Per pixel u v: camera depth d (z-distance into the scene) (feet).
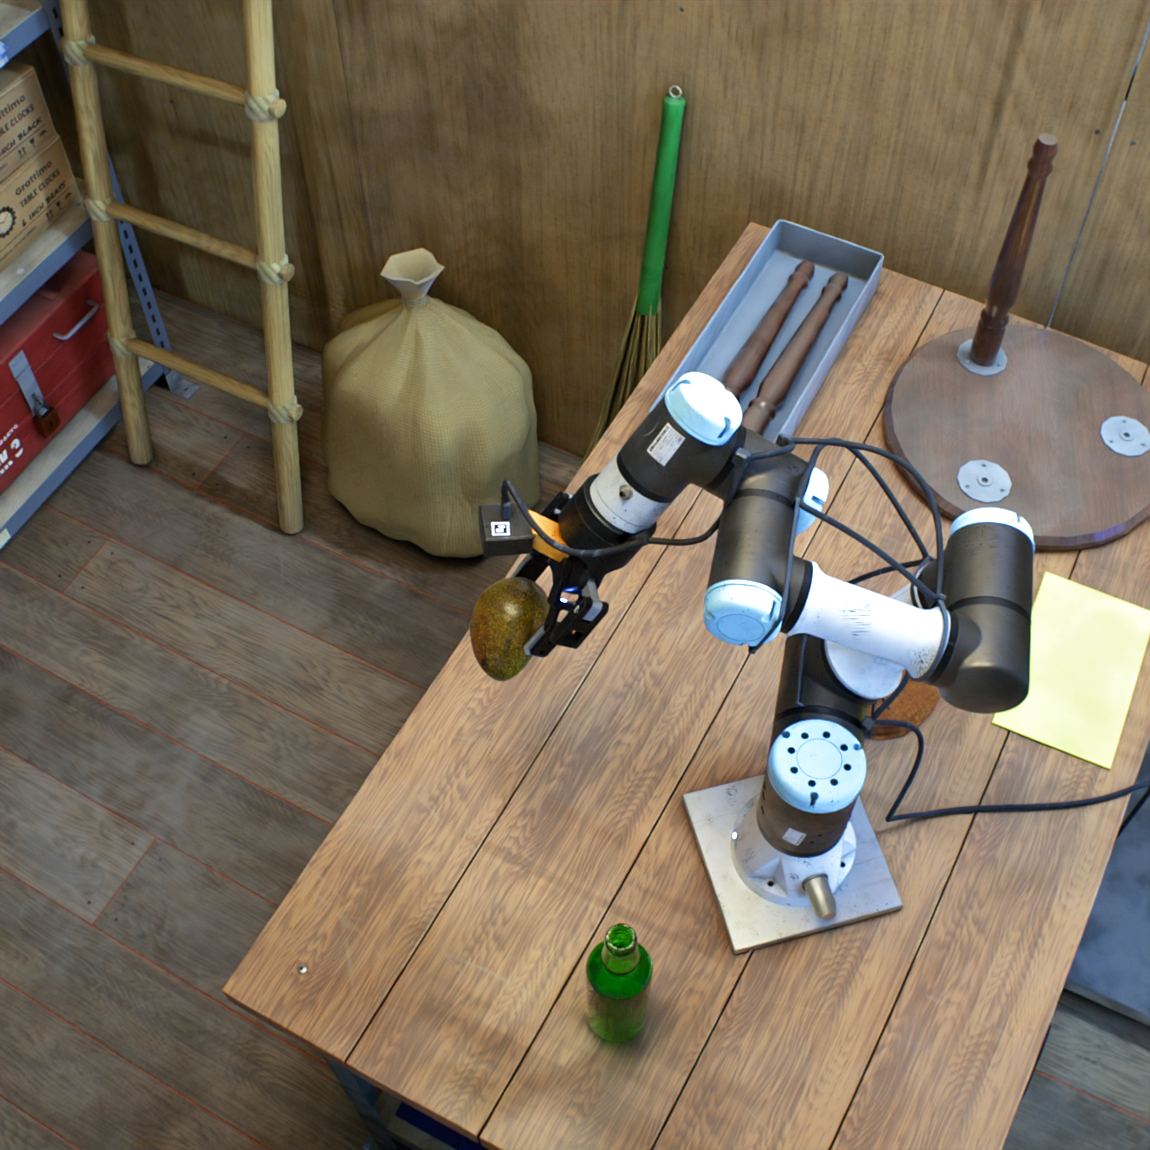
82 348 8.788
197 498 9.043
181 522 8.931
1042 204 5.966
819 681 4.340
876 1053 4.327
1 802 7.784
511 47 6.803
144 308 8.962
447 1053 4.363
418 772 4.951
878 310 6.245
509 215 7.755
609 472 3.834
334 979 4.512
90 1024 7.027
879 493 5.636
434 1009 4.449
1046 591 5.329
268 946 4.580
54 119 9.196
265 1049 6.951
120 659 8.336
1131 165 5.588
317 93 7.747
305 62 7.598
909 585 4.081
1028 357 5.968
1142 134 5.453
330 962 4.546
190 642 8.398
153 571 8.711
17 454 8.613
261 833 7.659
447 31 6.924
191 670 8.282
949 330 6.167
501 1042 4.382
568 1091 4.285
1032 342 6.020
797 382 5.982
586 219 7.481
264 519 8.930
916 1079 4.273
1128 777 4.866
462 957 4.551
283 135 8.173
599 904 4.650
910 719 4.996
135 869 7.539
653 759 4.963
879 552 3.706
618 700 5.105
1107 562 5.415
